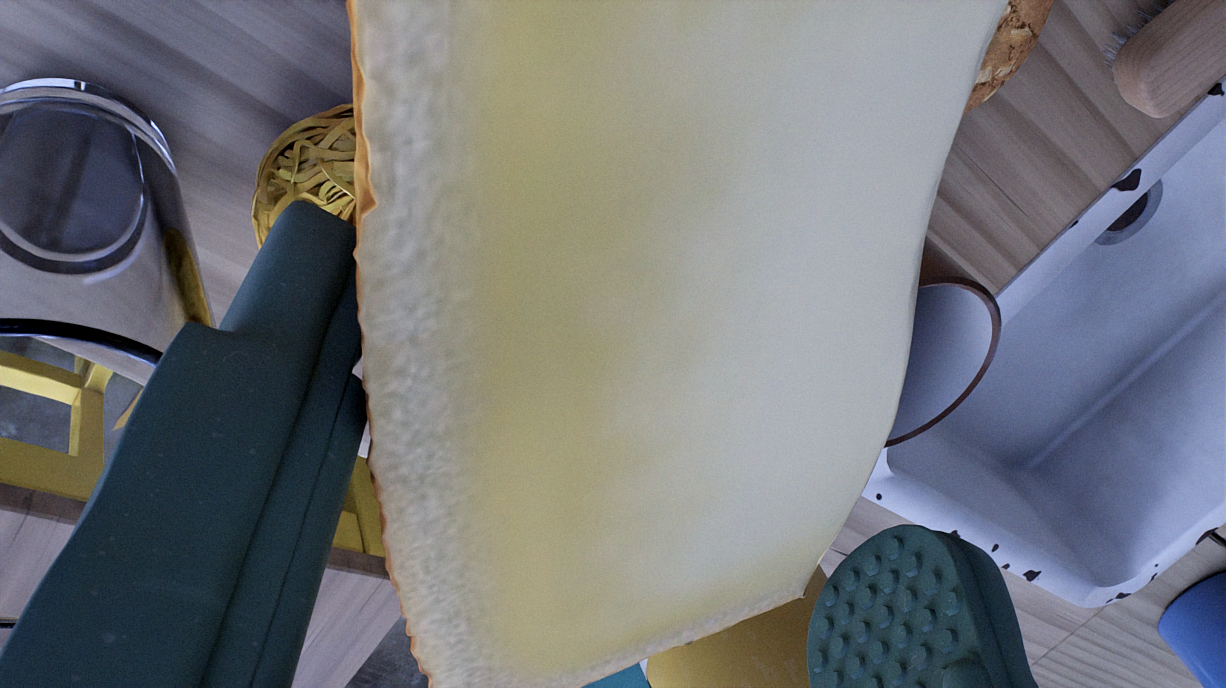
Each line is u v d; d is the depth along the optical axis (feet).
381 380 0.269
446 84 0.218
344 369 0.289
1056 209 1.585
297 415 0.268
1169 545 2.441
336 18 1.057
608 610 0.417
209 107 1.071
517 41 0.218
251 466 0.246
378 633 1.819
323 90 1.099
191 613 0.213
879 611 0.435
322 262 0.310
